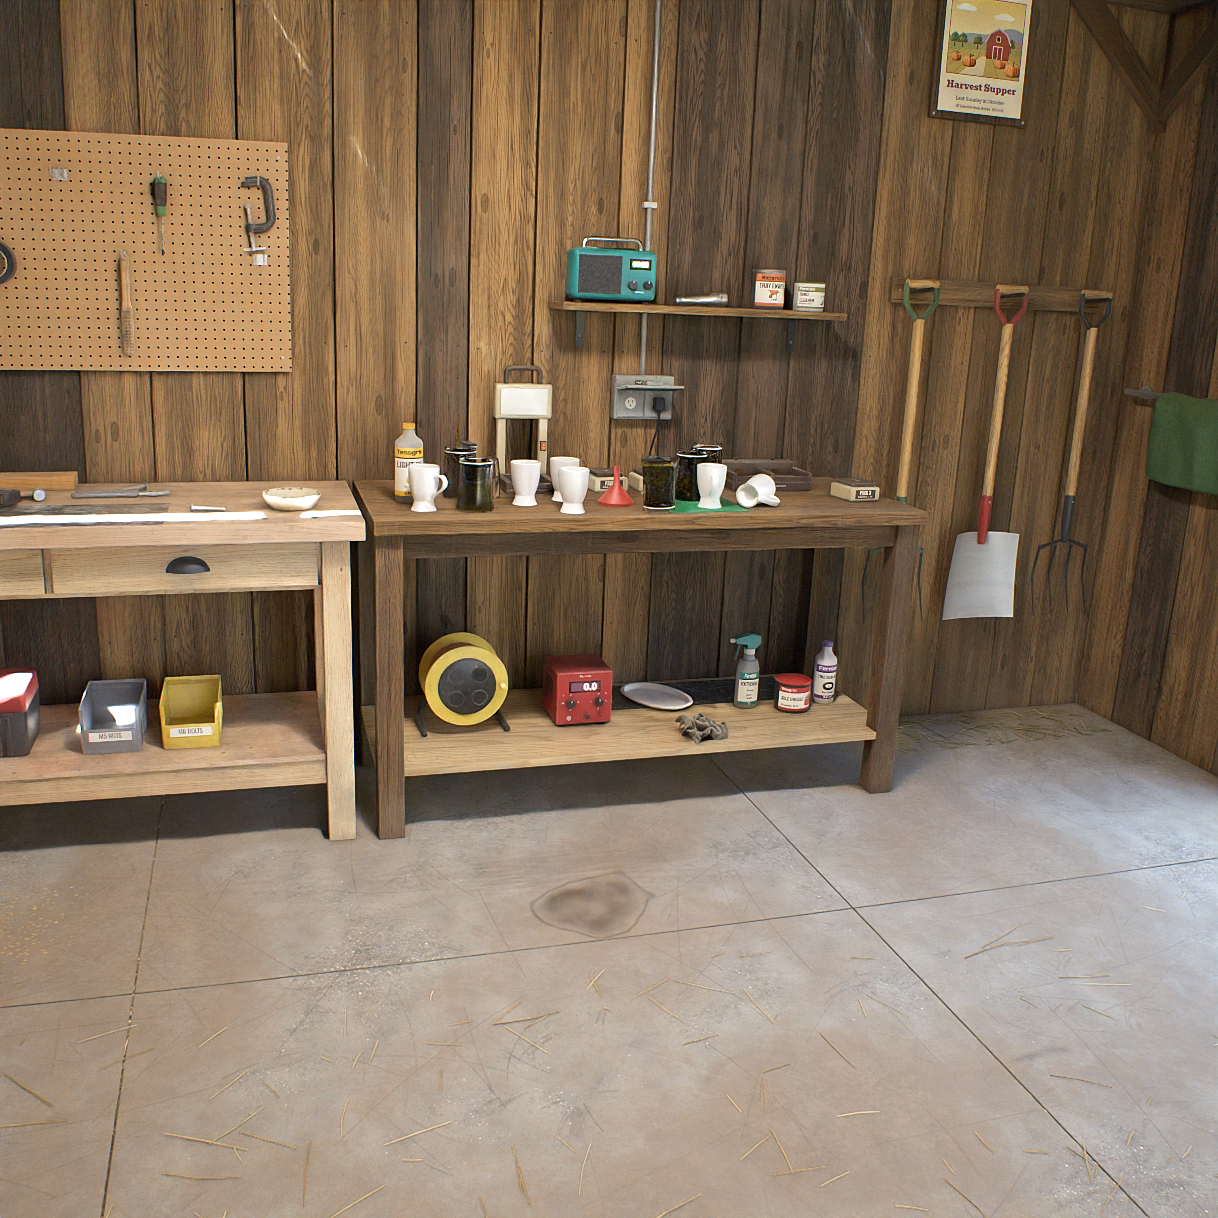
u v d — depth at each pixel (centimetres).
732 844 320.3
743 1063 228.3
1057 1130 211.5
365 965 256.1
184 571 281.5
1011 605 411.5
